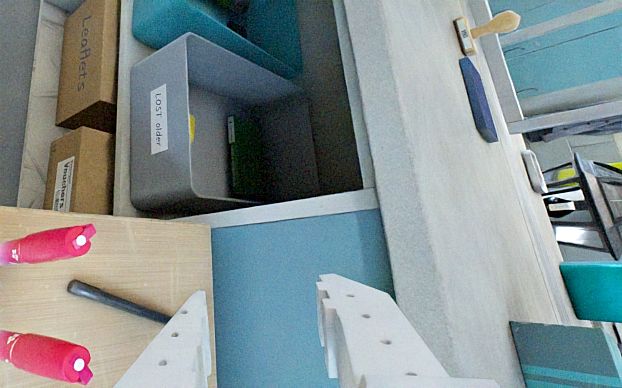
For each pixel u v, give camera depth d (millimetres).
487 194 481
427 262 286
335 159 889
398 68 339
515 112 729
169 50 652
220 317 436
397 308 92
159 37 748
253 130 925
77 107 951
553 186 1034
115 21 970
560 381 351
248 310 412
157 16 703
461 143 449
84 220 330
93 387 301
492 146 608
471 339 292
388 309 92
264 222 423
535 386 360
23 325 277
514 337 380
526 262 550
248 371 397
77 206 842
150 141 644
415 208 299
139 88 695
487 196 478
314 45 992
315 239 375
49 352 168
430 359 73
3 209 287
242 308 418
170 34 739
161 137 624
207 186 795
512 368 350
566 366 351
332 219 367
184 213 739
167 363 81
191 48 688
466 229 365
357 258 344
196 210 703
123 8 772
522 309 447
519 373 362
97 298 312
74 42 1044
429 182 319
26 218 297
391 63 336
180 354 83
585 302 769
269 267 405
